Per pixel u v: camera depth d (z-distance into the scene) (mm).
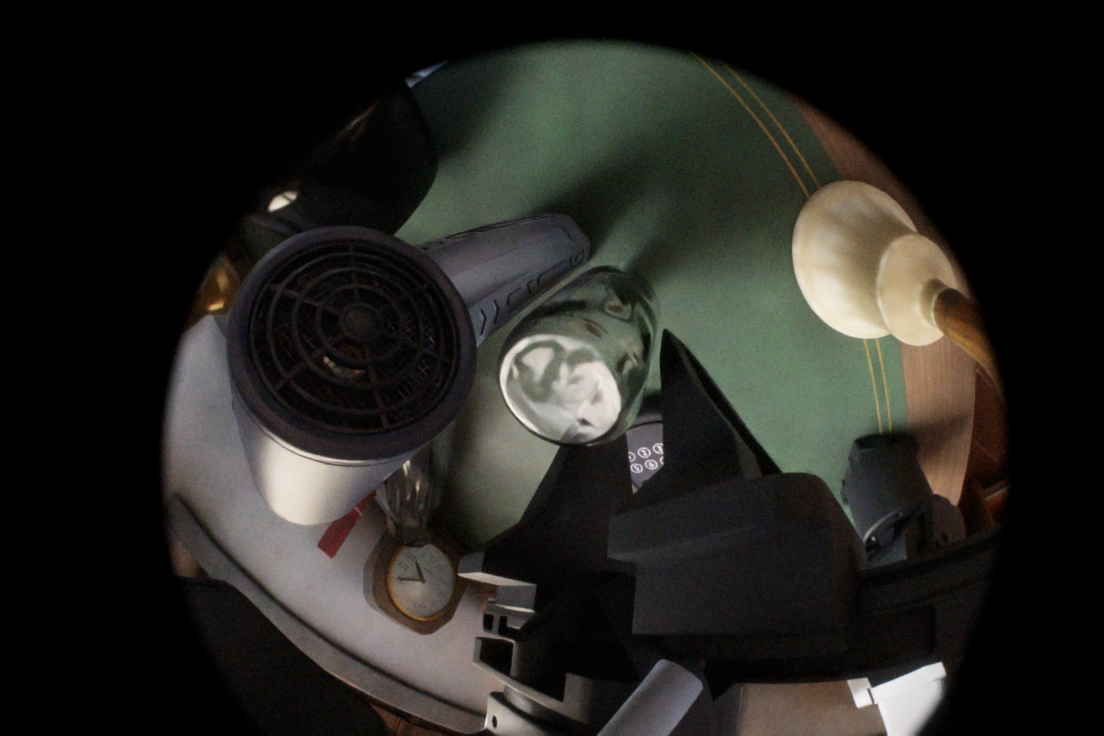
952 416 116
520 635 59
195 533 188
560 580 96
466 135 97
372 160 62
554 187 116
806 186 82
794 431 174
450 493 332
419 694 373
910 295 58
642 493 51
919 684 60
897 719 67
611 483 115
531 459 257
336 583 367
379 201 84
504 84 73
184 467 198
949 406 113
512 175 114
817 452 178
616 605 57
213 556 205
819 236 89
